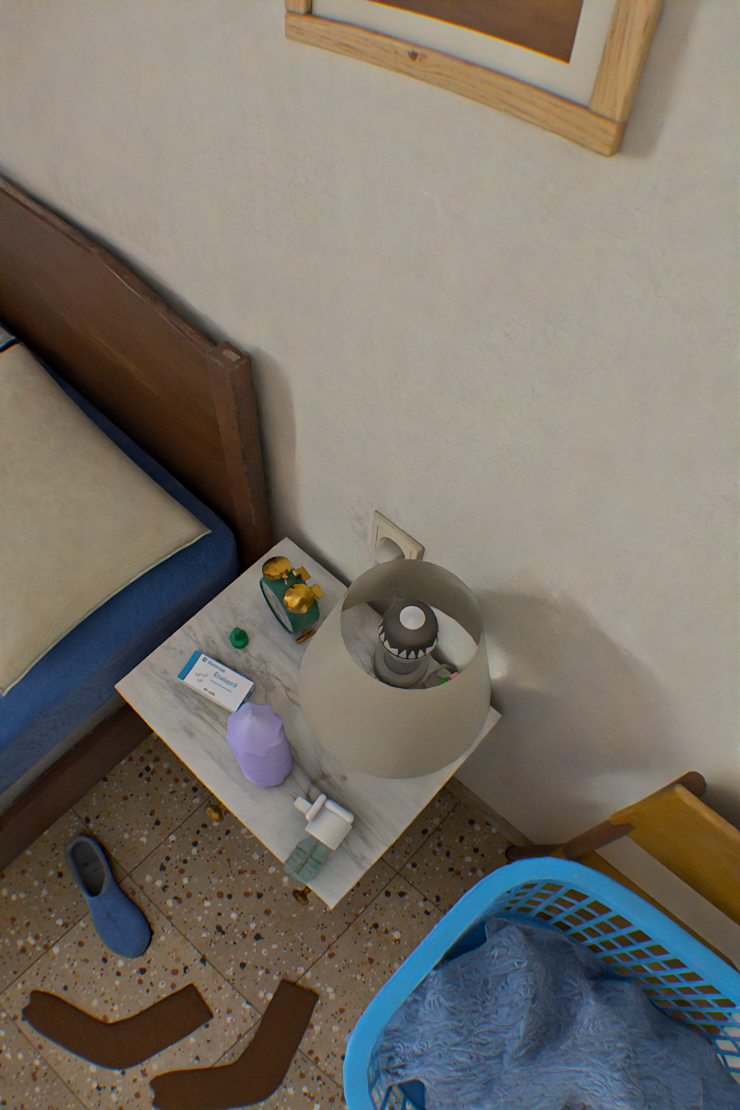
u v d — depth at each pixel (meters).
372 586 0.757
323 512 0.963
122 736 1.135
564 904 0.881
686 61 0.279
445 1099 0.649
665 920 0.667
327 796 0.862
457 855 1.327
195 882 1.275
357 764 0.717
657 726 0.703
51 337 1.217
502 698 0.943
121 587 0.979
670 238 0.358
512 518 0.658
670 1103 0.623
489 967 0.758
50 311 1.121
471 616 0.727
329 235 0.570
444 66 0.359
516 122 0.375
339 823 0.799
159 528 1.002
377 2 0.361
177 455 1.115
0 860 1.041
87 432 1.079
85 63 0.628
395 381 0.648
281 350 0.756
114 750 1.143
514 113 0.352
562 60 0.315
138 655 1.068
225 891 1.270
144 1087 1.051
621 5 0.266
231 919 1.241
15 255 1.067
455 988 0.719
